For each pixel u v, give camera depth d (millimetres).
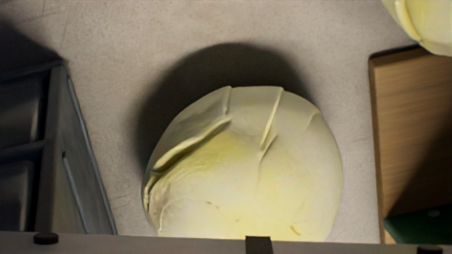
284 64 466
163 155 418
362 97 483
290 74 470
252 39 456
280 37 457
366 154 504
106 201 477
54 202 322
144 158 487
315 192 402
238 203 394
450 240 463
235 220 397
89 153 460
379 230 536
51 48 445
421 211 511
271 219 397
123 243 186
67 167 364
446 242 462
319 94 479
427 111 477
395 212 512
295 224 402
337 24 457
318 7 451
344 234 534
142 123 475
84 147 448
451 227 479
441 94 472
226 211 396
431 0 363
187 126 417
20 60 447
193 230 403
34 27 438
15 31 438
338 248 185
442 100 474
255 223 399
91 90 461
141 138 480
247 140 401
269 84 472
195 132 410
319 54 465
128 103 467
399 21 393
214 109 416
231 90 435
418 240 472
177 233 412
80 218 377
